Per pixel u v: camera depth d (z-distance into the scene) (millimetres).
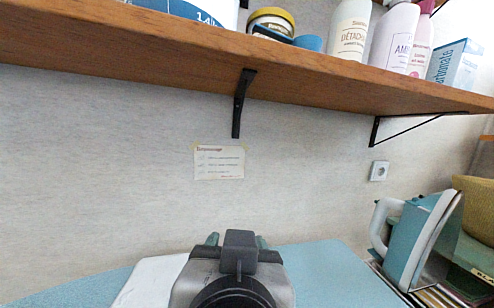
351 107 373
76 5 114
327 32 388
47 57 208
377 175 522
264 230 464
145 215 367
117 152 326
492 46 553
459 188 526
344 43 253
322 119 436
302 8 361
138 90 313
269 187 438
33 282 336
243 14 333
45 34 144
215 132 369
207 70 203
